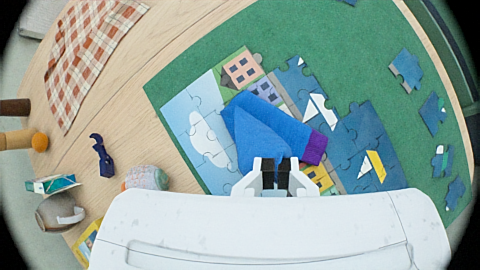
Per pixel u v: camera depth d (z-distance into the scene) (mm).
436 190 240
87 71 353
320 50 269
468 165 221
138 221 108
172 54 313
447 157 231
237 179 301
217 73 296
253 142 195
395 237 80
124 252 91
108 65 342
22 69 601
